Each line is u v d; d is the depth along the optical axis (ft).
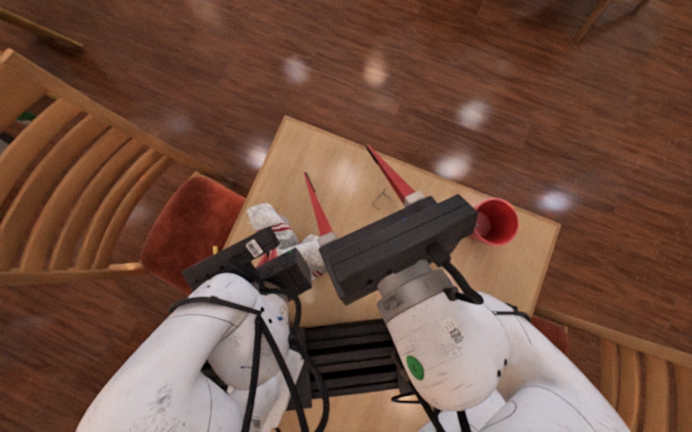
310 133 2.357
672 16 5.076
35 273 2.185
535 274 2.204
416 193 1.011
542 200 4.663
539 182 4.701
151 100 4.913
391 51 5.012
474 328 0.729
